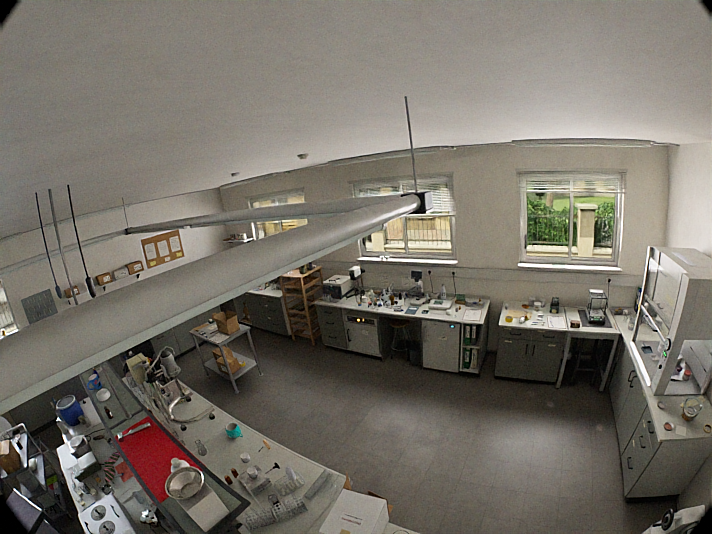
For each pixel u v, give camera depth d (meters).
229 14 0.343
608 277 3.057
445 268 4.250
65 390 3.034
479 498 2.041
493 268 3.925
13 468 1.083
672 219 2.339
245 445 1.992
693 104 0.645
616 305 3.105
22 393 0.167
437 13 0.418
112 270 4.386
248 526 1.272
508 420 2.887
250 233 6.272
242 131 1.236
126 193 2.565
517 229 3.610
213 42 0.417
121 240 4.527
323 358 4.762
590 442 2.219
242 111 0.920
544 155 3.160
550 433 2.527
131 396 1.704
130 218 4.661
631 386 2.031
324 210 1.333
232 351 4.725
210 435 2.082
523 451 2.418
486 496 2.042
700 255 1.609
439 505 2.063
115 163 1.129
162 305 0.320
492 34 0.492
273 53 0.527
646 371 1.864
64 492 1.727
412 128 1.844
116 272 4.270
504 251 3.782
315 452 2.869
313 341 5.153
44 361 0.189
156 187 2.829
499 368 3.513
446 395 3.530
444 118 1.532
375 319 4.316
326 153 2.916
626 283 2.940
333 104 1.046
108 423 1.395
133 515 1.204
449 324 3.720
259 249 0.467
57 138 0.548
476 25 0.458
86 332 0.235
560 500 1.749
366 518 1.170
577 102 1.023
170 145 1.140
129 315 0.282
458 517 1.902
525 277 3.677
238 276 0.426
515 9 0.377
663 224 2.527
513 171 3.426
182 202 5.638
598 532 1.288
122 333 0.275
